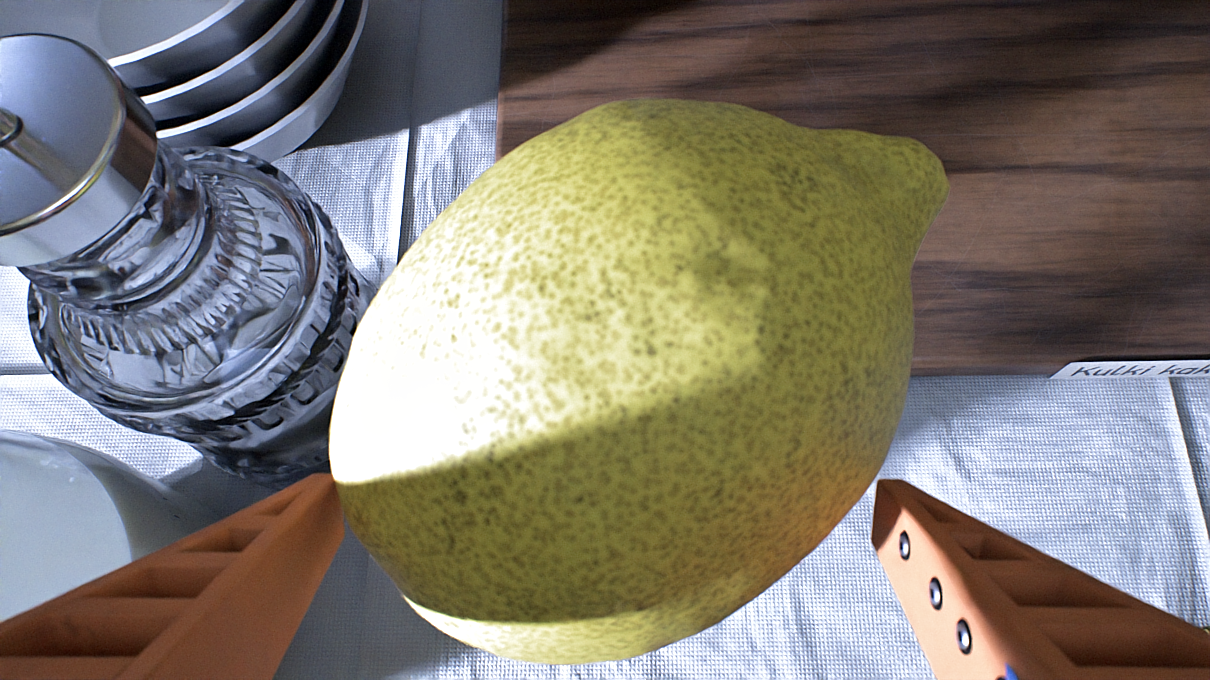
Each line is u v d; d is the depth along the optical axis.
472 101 0.367
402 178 0.355
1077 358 0.298
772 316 0.097
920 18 0.352
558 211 0.100
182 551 0.102
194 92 0.265
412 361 0.101
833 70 0.345
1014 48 0.345
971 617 0.095
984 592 0.093
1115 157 0.325
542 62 0.353
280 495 0.120
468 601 0.106
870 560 0.292
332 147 0.362
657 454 0.095
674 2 0.361
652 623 0.108
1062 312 0.304
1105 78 0.338
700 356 0.095
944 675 0.103
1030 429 0.306
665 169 0.101
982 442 0.305
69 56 0.170
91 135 0.163
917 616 0.112
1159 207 0.317
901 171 0.121
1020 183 0.323
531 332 0.096
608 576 0.099
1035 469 0.300
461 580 0.104
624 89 0.346
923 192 0.122
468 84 0.370
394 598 0.295
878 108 0.338
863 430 0.107
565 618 0.104
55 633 0.088
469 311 0.099
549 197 0.102
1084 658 0.088
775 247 0.099
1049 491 0.298
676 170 0.101
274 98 0.290
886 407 0.111
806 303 0.099
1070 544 0.291
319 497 0.120
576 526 0.097
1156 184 0.320
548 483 0.096
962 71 0.342
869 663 0.280
